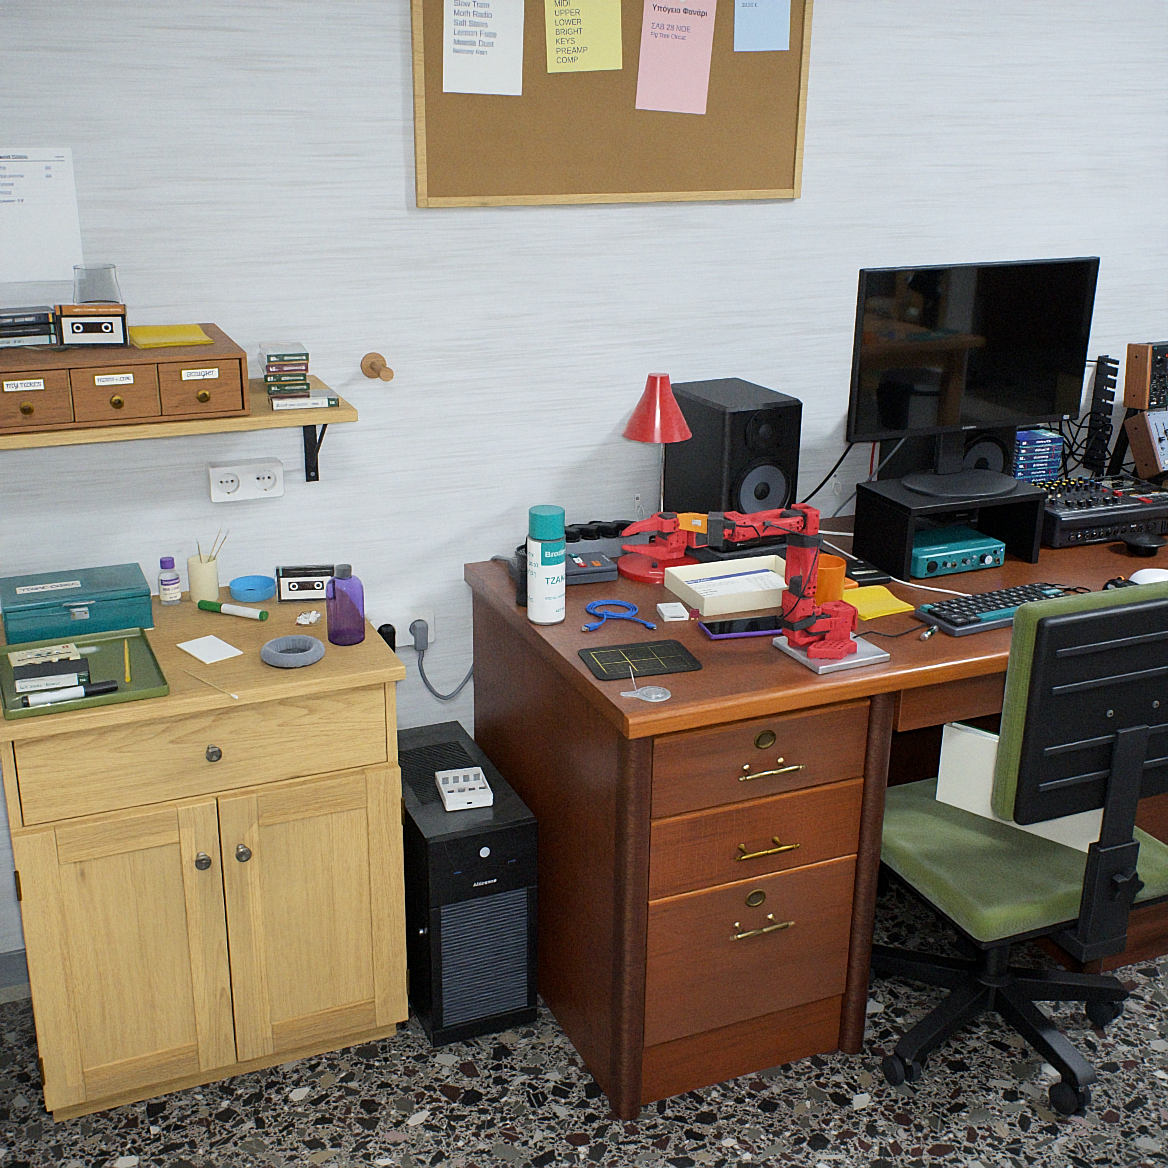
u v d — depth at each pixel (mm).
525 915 2577
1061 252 3231
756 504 2781
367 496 2749
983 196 3100
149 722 2223
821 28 2825
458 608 2903
